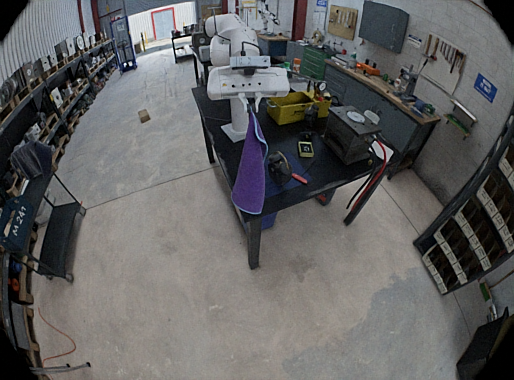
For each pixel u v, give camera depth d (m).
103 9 4.124
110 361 0.817
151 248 1.536
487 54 0.570
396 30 1.461
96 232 1.573
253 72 0.416
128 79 4.601
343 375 0.878
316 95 1.141
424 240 1.511
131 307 1.178
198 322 1.179
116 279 1.308
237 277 1.426
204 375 0.909
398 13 1.282
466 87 1.073
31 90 1.339
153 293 1.285
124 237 1.577
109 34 5.206
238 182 0.597
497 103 0.723
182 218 1.749
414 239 1.581
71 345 0.766
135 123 2.842
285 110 1.112
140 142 2.493
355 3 1.908
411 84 1.593
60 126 2.548
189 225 1.706
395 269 1.405
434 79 1.452
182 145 2.424
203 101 1.394
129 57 6.528
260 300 1.313
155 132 2.637
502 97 0.619
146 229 1.652
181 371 0.907
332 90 2.496
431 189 1.992
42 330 0.696
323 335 1.117
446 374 0.514
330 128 0.998
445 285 1.115
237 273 1.448
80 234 1.530
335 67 2.309
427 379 0.596
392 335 1.023
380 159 1.017
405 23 1.385
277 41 3.659
